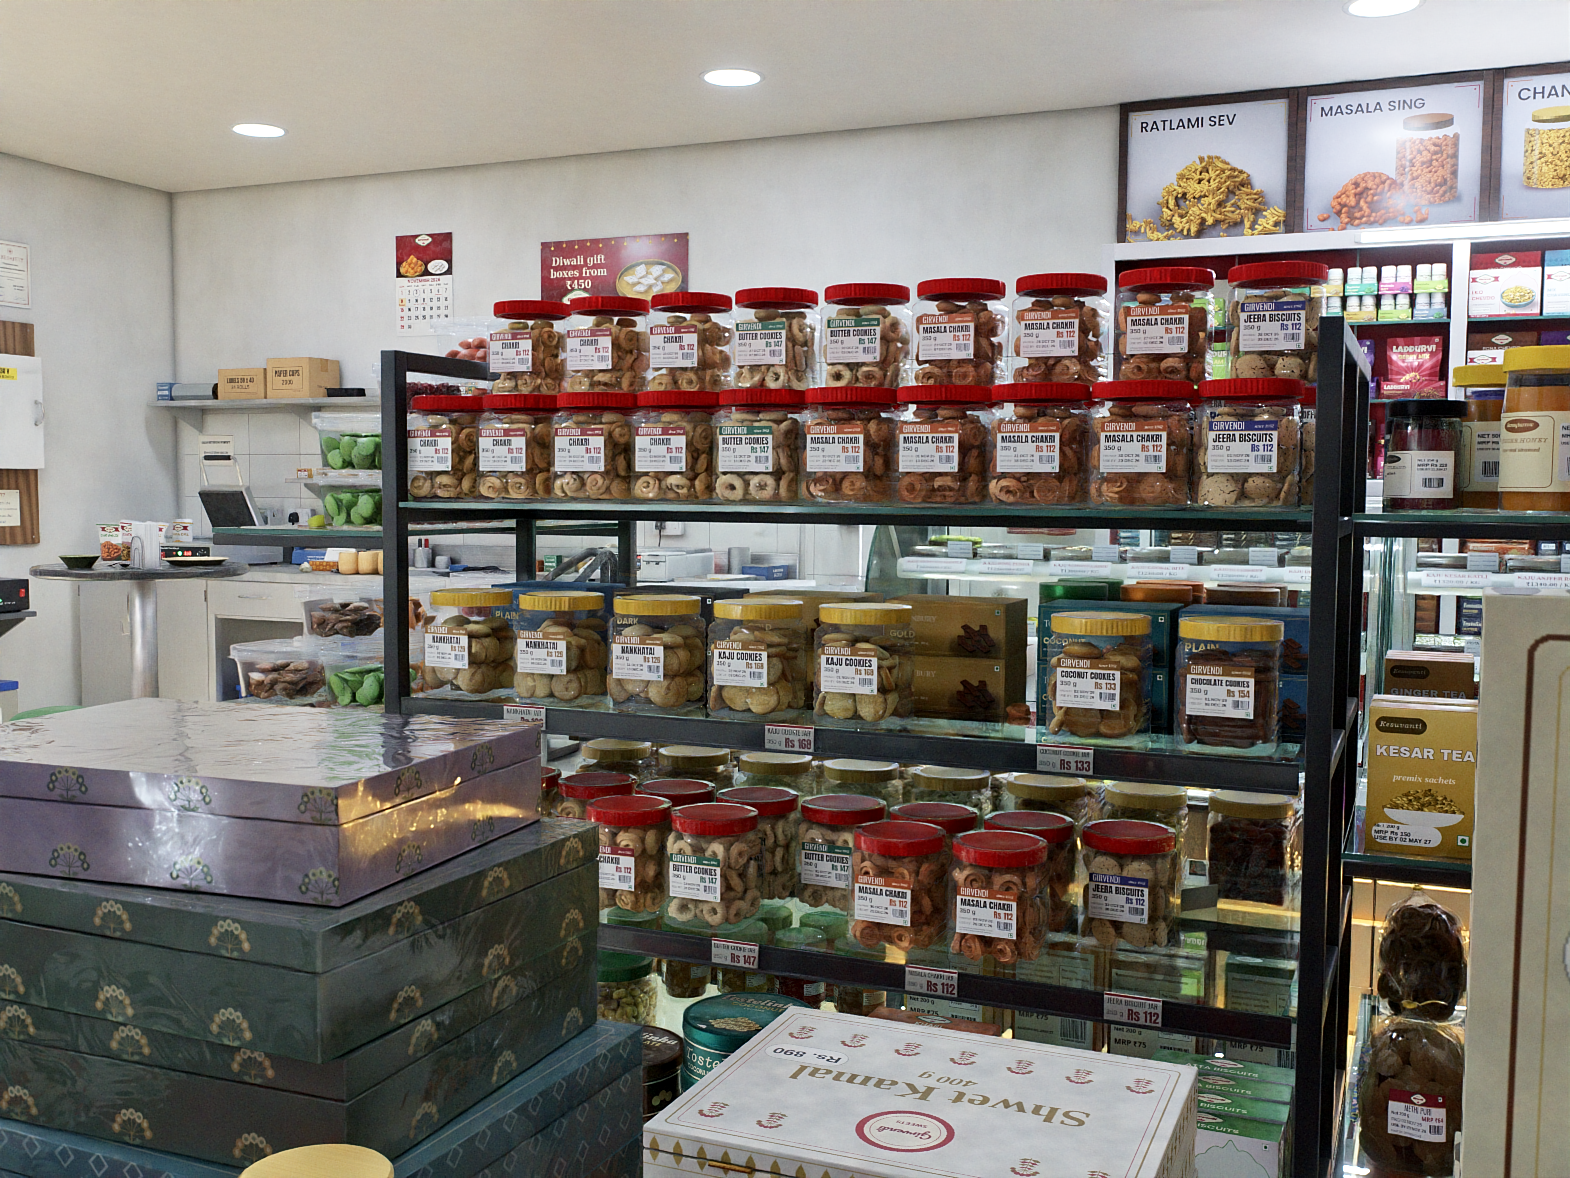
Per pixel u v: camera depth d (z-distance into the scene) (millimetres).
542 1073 946
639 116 5630
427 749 911
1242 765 1590
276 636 6792
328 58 4893
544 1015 968
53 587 6627
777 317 1981
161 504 7172
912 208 5730
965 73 5017
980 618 1887
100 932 828
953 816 1902
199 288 7133
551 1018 976
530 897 936
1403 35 4566
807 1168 766
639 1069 1027
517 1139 897
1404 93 5023
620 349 2074
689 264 6114
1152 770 1628
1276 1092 1753
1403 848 1556
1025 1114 820
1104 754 1647
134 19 4496
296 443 6954
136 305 6995
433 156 6339
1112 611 1822
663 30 4568
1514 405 1499
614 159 6220
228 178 6825
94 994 833
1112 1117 816
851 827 1963
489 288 6497
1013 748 1687
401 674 2023
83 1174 835
